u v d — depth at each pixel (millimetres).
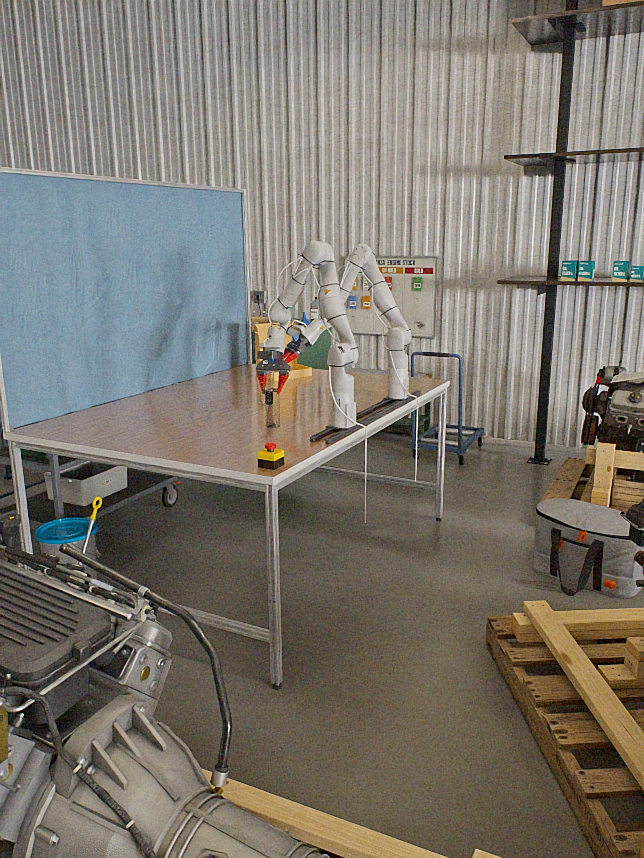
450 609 3159
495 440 5646
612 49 4682
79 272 3249
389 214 5619
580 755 2267
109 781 1375
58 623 1467
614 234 4949
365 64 5430
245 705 2525
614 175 4859
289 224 6019
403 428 5972
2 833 1308
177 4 5981
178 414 3243
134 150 6530
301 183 5877
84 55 6510
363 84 5465
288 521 4153
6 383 2974
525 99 4980
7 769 1305
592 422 4182
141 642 1620
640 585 2345
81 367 3312
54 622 1471
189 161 6303
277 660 2574
